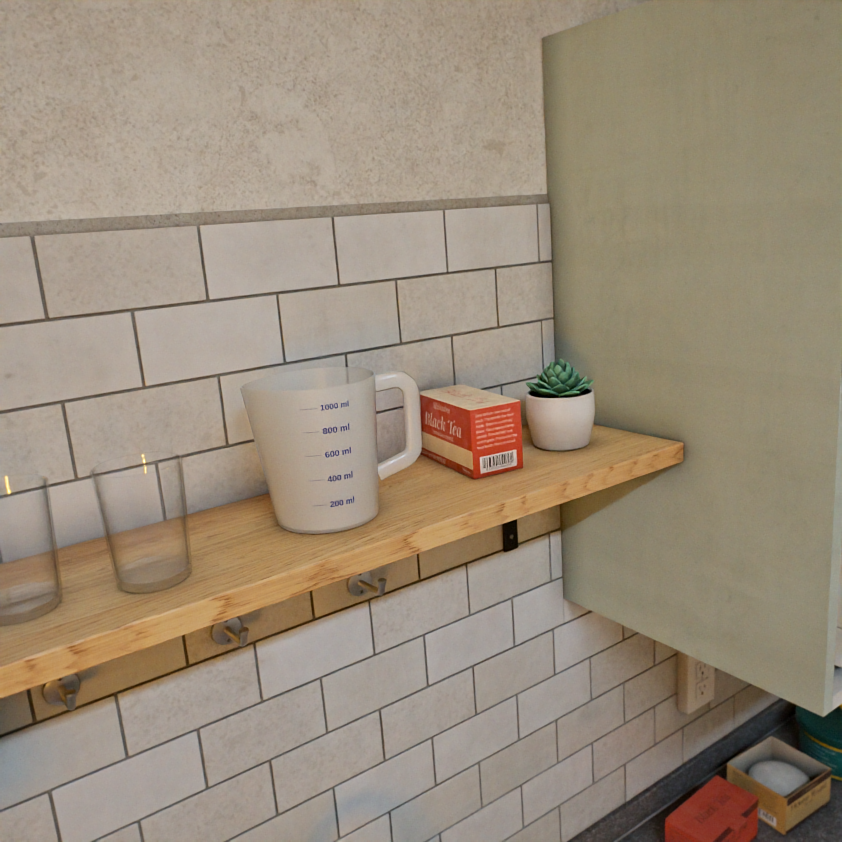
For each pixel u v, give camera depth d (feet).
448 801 3.641
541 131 3.388
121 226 2.465
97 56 2.369
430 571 3.371
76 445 2.477
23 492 2.421
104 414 2.511
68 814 2.642
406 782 3.477
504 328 3.400
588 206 3.275
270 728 3.037
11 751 2.507
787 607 2.878
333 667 3.162
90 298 2.435
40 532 2.456
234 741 2.957
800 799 4.364
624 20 2.958
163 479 2.651
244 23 2.602
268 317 2.776
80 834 2.676
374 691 3.299
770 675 2.994
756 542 2.931
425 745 3.507
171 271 2.562
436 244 3.134
